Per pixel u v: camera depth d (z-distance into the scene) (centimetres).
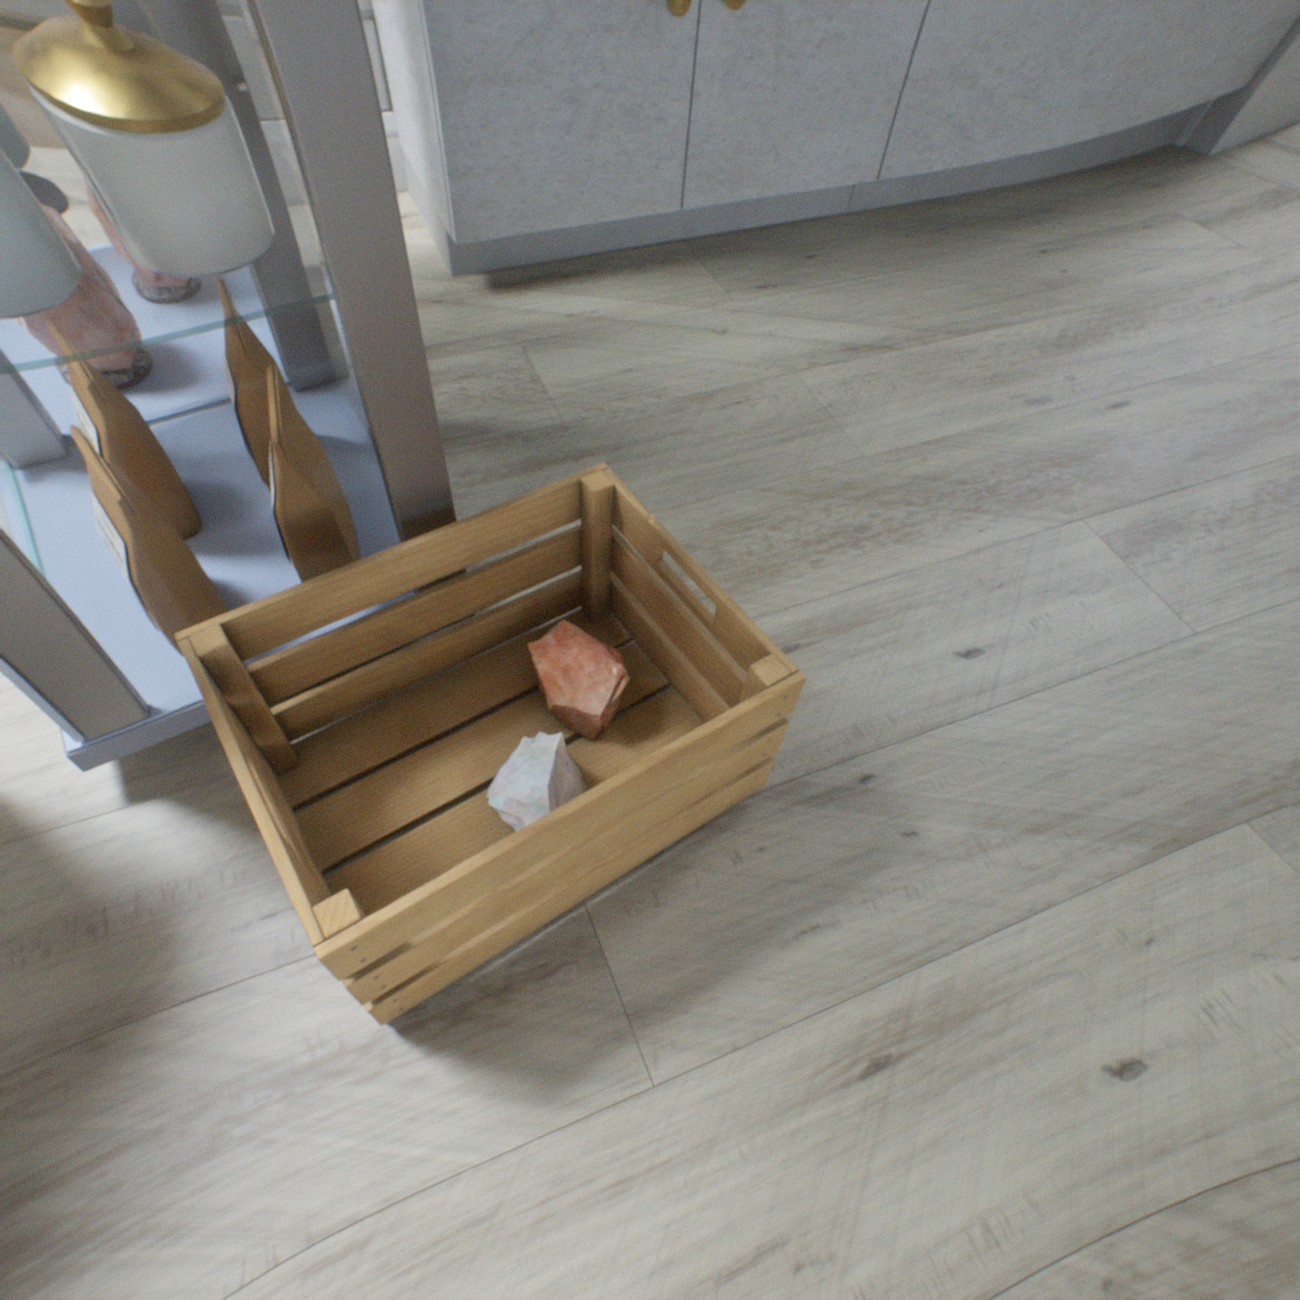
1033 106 145.5
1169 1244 62.1
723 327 129.4
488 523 74.1
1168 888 77.5
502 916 63.5
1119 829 80.9
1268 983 73.0
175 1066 64.9
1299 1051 70.1
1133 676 92.2
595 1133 63.5
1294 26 159.1
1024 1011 70.3
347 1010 67.9
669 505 105.3
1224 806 82.9
